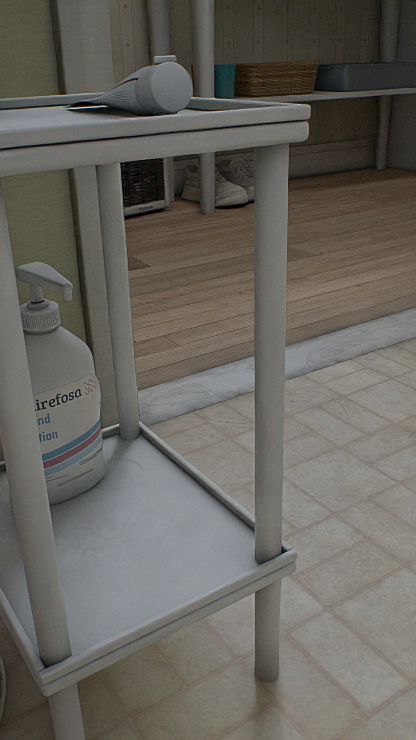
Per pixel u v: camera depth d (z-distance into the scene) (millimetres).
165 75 405
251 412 977
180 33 2276
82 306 825
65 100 554
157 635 456
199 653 587
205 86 2018
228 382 1056
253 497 791
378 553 697
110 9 2124
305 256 1700
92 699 547
